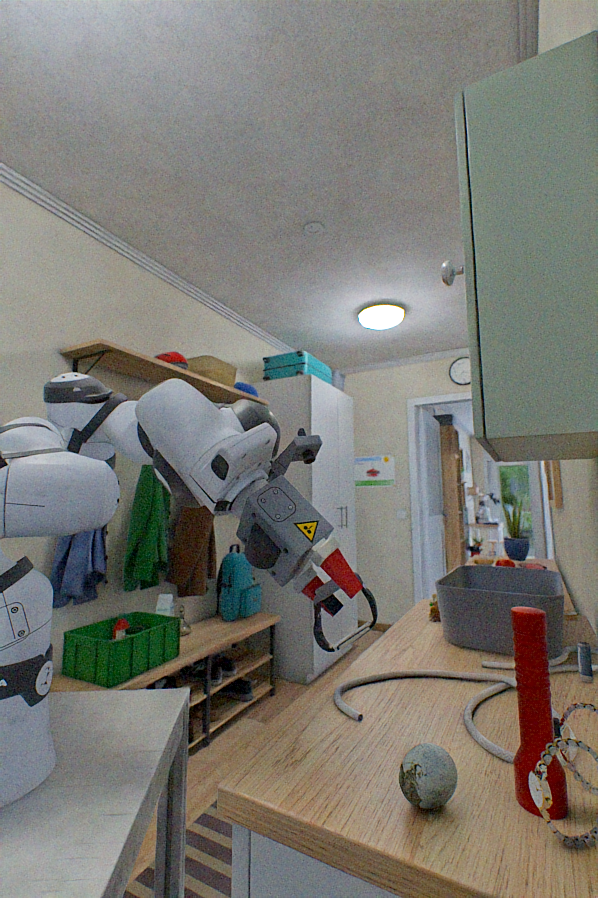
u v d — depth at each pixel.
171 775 0.691
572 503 1.203
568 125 0.504
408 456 3.888
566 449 0.615
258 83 1.361
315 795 0.357
